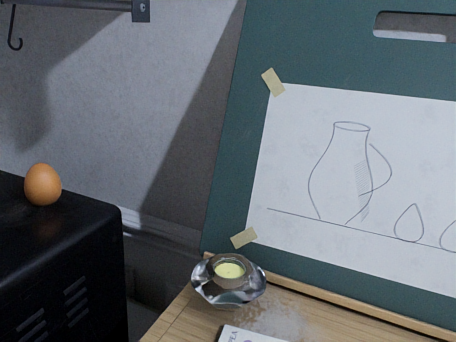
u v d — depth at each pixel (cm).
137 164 68.2
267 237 48.2
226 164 50.3
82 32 63.5
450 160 40.5
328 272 45.4
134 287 79.5
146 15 43.0
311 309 44.2
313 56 45.9
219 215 50.7
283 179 47.4
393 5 42.5
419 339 41.0
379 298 43.3
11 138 80.6
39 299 38.9
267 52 48.1
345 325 42.2
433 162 41.1
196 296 45.0
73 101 69.6
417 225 41.8
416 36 43.7
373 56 43.4
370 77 43.5
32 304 38.2
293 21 46.8
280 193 47.5
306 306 44.6
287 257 47.3
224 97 56.5
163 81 60.0
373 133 43.4
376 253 43.4
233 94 49.8
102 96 66.3
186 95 59.1
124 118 65.9
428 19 42.7
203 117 59.2
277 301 45.1
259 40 48.4
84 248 43.7
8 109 77.9
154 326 40.3
